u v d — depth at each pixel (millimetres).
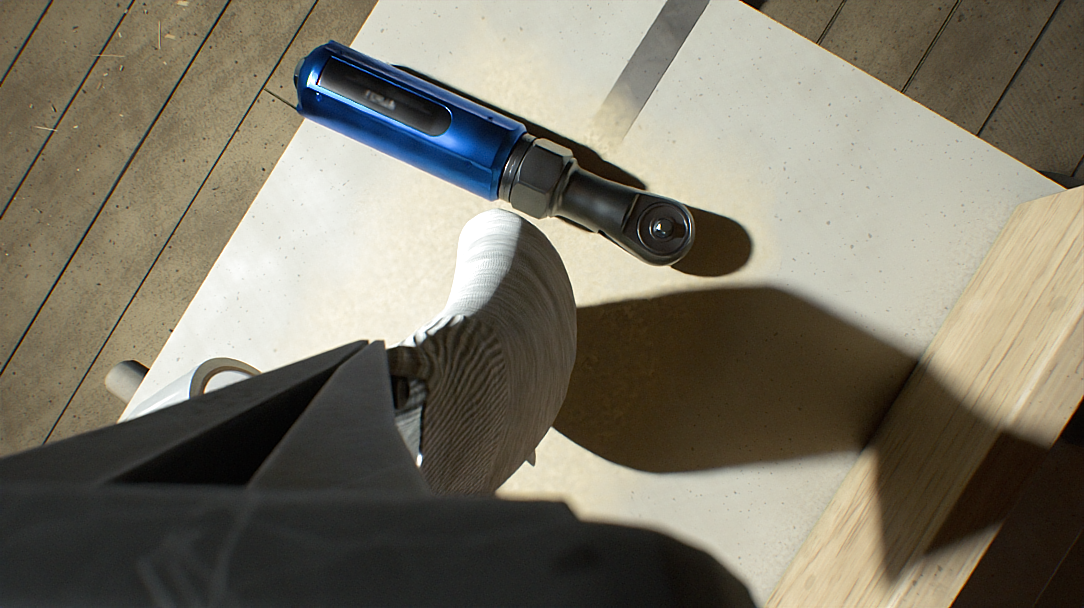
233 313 353
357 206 350
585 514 334
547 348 171
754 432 331
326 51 307
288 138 1292
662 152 339
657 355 334
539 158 303
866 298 329
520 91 344
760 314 332
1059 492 308
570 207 310
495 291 155
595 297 337
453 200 345
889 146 330
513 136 303
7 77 1342
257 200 354
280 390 71
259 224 353
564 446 336
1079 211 270
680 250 305
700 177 337
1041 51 1193
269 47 1302
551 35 345
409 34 351
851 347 328
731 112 337
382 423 61
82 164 1322
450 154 304
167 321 1298
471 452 133
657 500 333
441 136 301
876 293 328
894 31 1213
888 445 304
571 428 336
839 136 332
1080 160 1183
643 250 306
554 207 310
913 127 330
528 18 346
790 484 328
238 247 354
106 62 1326
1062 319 241
